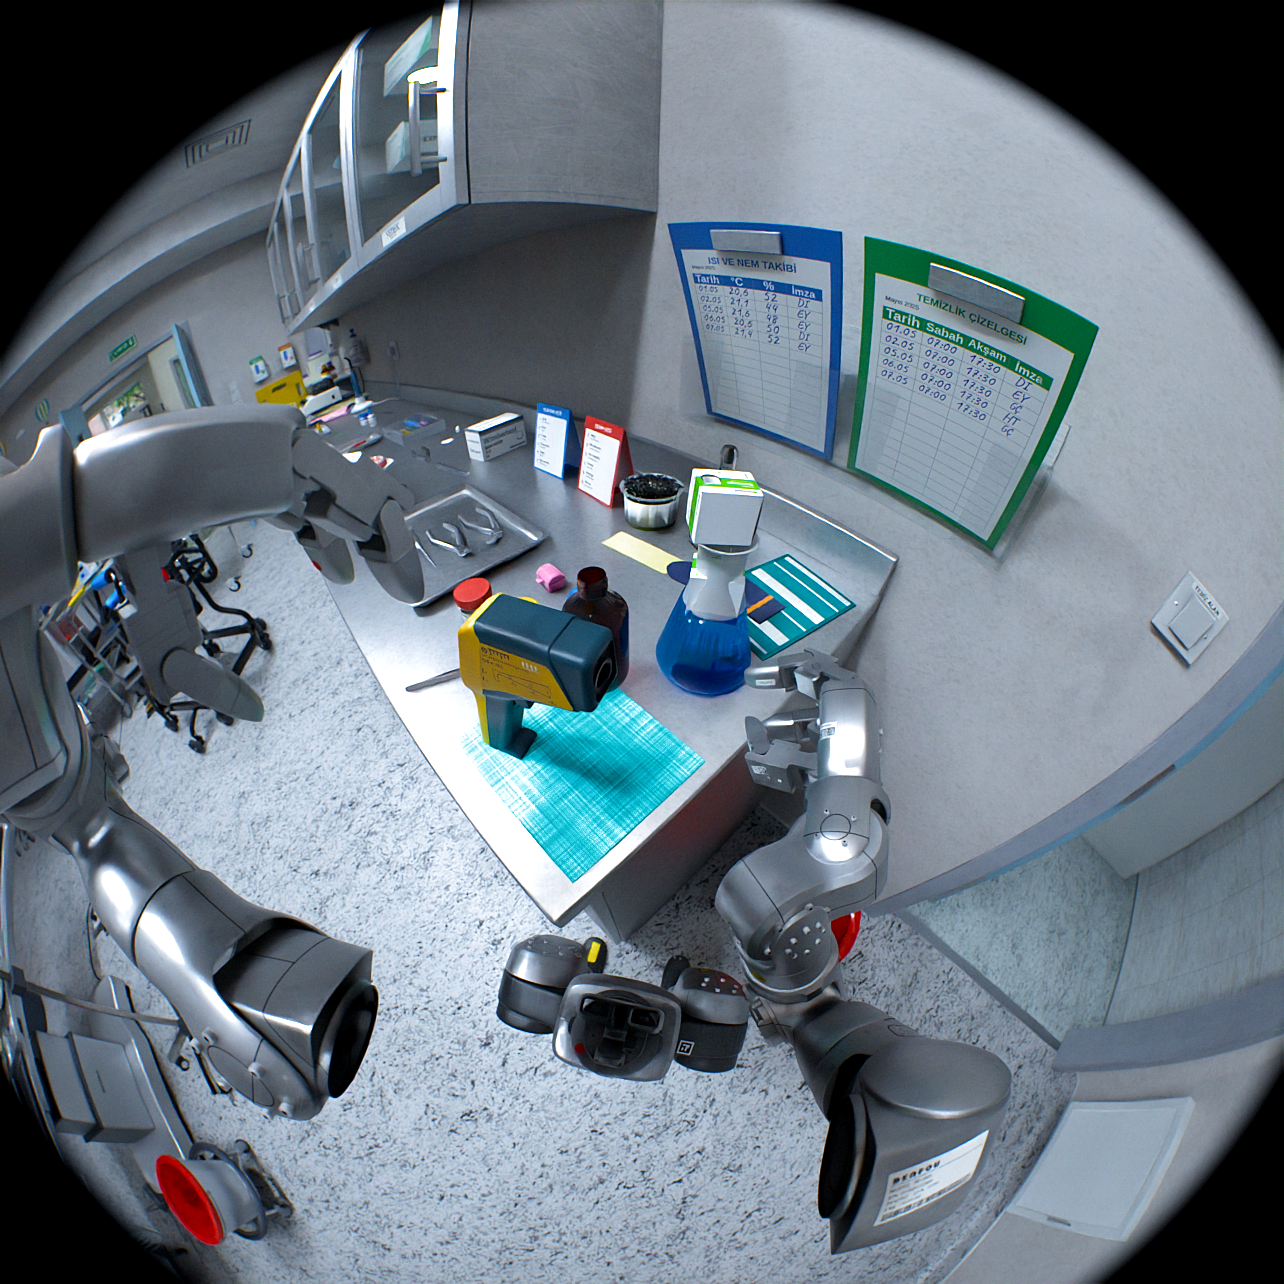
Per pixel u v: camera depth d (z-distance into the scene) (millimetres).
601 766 401
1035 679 439
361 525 130
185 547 1040
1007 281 142
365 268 419
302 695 1548
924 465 389
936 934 1056
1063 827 480
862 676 697
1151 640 268
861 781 223
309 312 740
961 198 131
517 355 784
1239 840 416
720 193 289
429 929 1071
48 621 711
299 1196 434
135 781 1208
